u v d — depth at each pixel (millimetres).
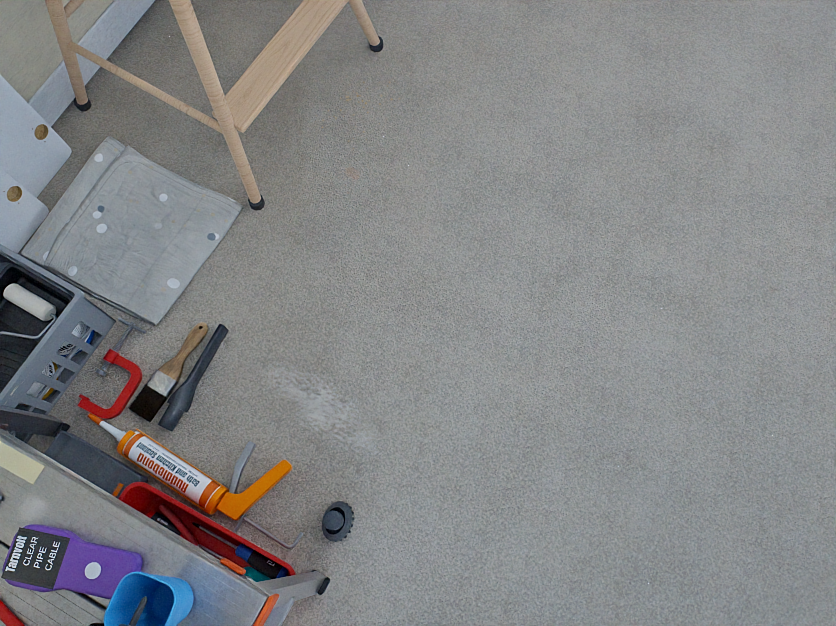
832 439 1328
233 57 1621
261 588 801
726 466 1311
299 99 1582
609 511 1284
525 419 1341
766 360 1379
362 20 1521
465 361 1379
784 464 1312
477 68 1610
